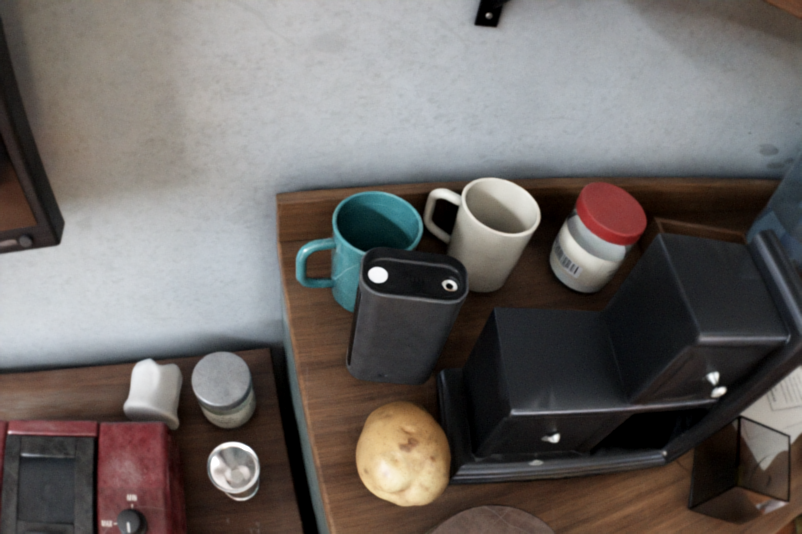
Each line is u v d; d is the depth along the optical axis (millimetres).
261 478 619
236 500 594
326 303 514
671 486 443
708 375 337
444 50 452
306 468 611
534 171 618
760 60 538
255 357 725
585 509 421
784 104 621
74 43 335
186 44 376
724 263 335
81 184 448
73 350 653
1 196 298
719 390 325
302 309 505
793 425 506
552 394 356
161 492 487
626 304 377
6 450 459
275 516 592
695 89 562
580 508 421
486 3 413
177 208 515
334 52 426
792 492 448
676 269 319
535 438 398
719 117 615
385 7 402
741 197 731
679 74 536
